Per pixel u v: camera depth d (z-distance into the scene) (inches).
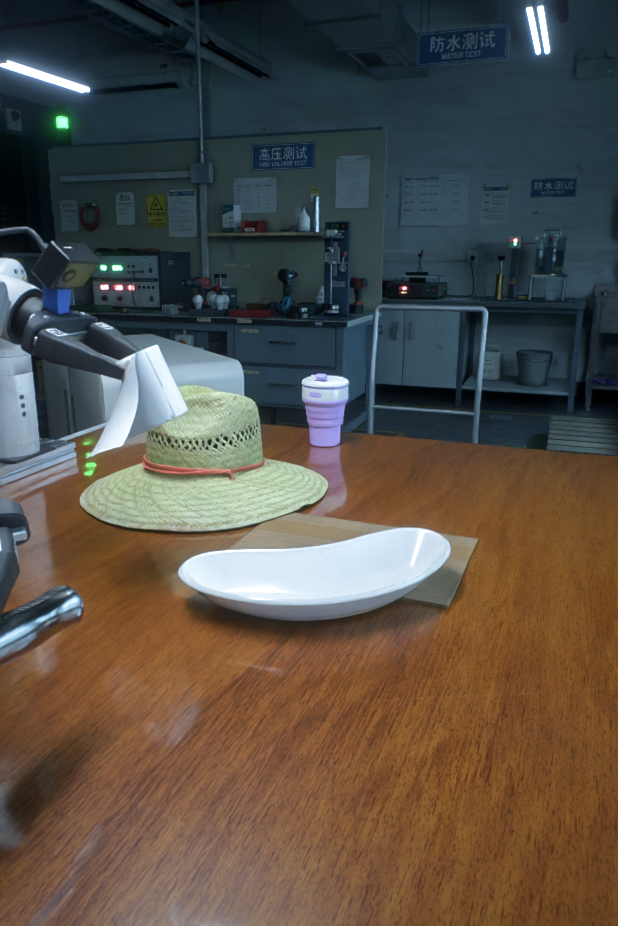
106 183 194.96
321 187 175.39
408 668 27.03
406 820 19.81
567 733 23.38
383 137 167.48
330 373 157.81
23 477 49.93
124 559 36.62
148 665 27.23
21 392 48.89
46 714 24.35
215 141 181.52
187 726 23.73
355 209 173.96
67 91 273.80
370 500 45.29
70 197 199.86
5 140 288.29
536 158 225.01
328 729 23.58
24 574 34.92
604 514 42.86
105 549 37.85
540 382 222.70
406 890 17.64
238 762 22.06
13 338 35.83
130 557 36.86
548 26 194.47
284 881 17.89
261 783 21.19
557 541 38.87
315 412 56.61
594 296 222.88
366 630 29.74
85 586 33.66
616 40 209.90
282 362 161.04
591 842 19.07
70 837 19.24
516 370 243.70
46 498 45.68
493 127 226.91
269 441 59.38
